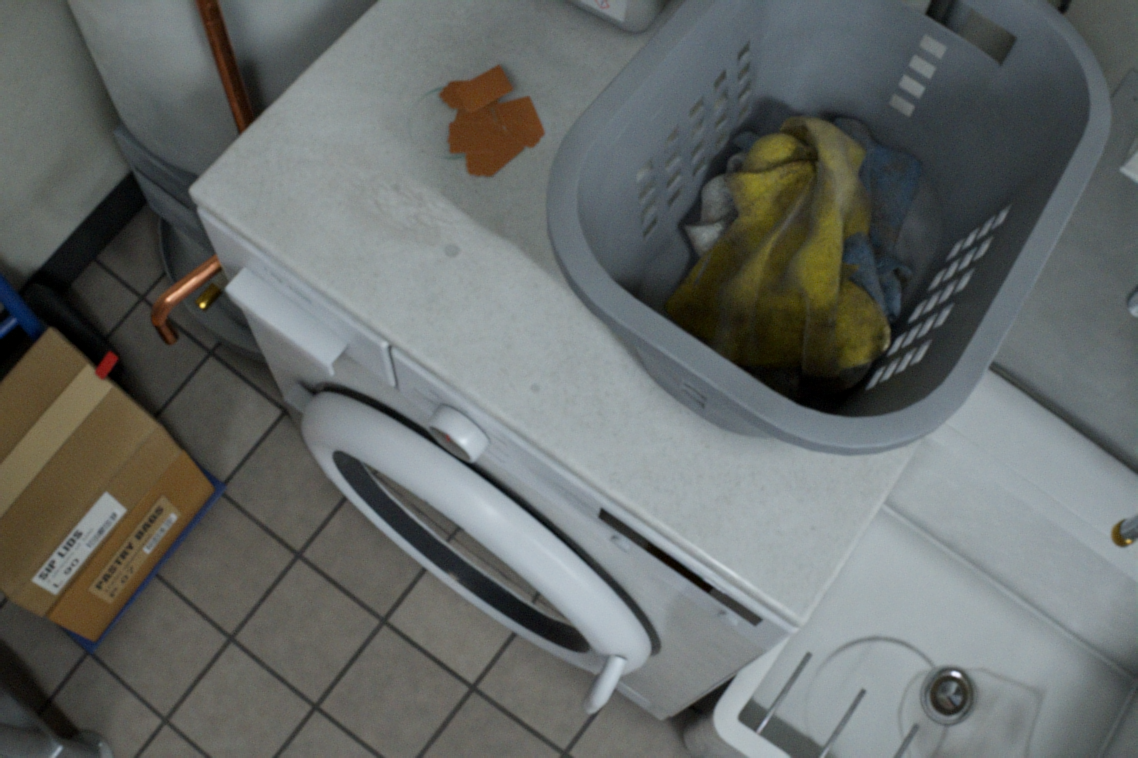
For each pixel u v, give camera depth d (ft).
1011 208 2.693
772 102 3.165
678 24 2.559
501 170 3.146
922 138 3.141
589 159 2.434
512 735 5.222
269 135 3.160
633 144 2.596
